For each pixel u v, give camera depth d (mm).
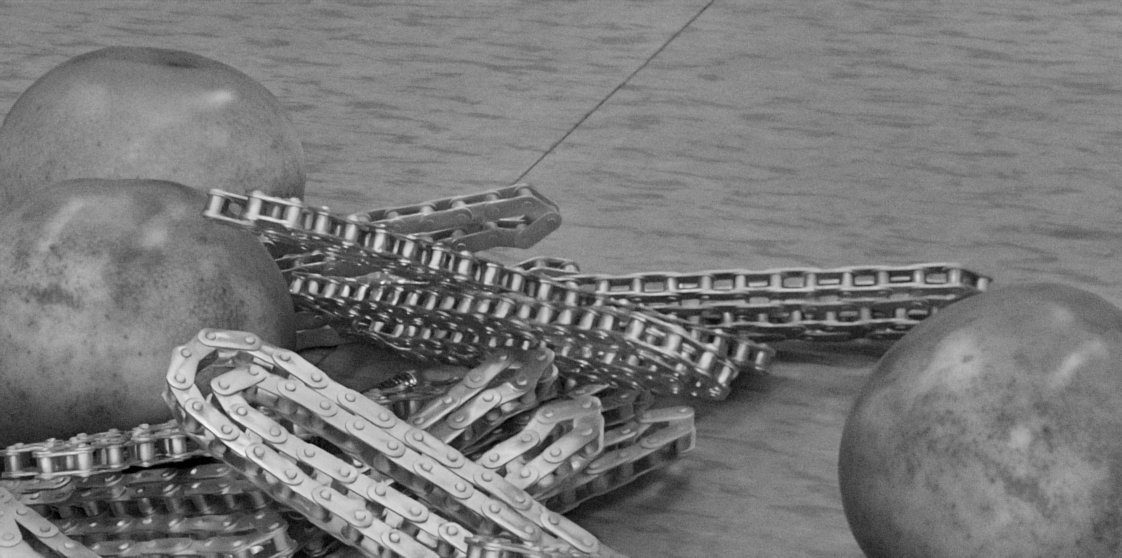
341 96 955
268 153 801
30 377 716
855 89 905
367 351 803
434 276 695
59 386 714
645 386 668
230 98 802
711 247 828
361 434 642
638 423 719
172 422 712
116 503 684
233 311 718
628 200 861
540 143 903
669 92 922
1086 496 591
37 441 730
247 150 797
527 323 662
